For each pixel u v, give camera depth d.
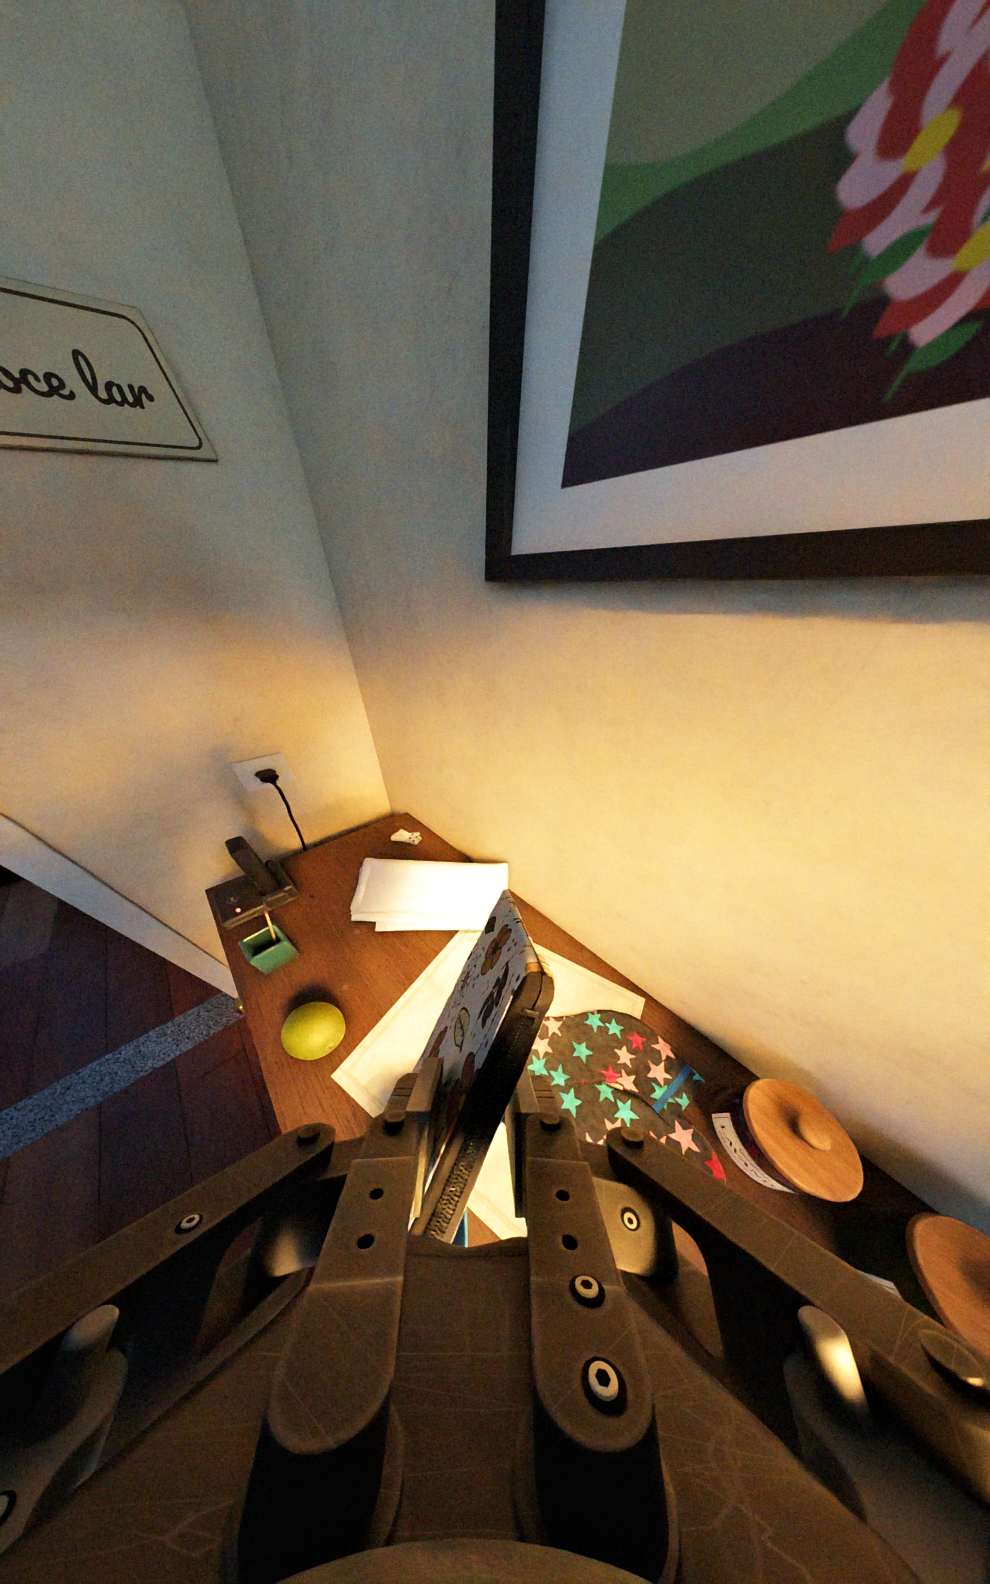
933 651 0.154
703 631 0.213
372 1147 0.074
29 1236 0.644
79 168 0.268
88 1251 0.051
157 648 0.447
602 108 0.142
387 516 0.370
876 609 0.160
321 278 0.287
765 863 0.256
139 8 0.252
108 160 0.273
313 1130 0.077
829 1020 0.280
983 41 0.093
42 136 0.255
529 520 0.247
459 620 0.367
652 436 0.179
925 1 0.095
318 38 0.209
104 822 0.515
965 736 0.159
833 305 0.126
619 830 0.347
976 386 0.115
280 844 0.741
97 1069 0.868
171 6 0.258
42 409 0.306
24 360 0.289
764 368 0.144
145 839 0.564
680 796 0.279
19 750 0.419
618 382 0.178
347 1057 0.377
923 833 0.186
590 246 0.162
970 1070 0.224
